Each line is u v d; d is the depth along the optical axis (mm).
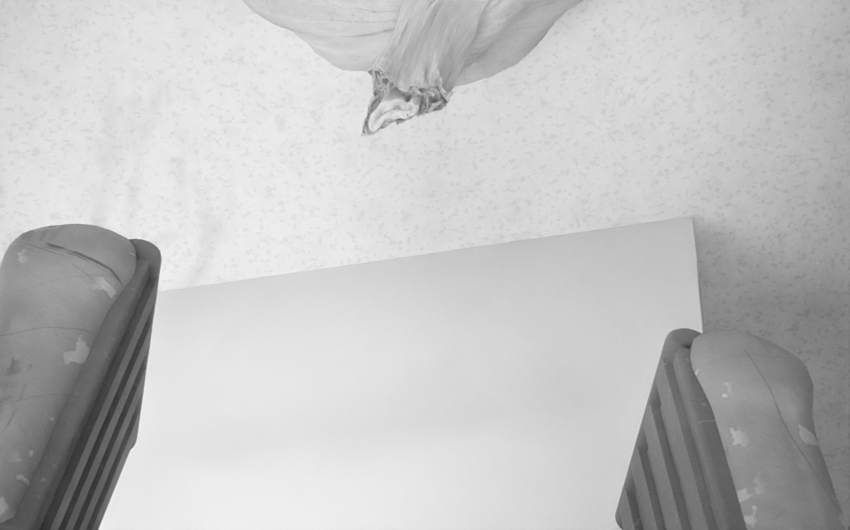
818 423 407
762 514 195
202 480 347
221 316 379
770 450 203
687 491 204
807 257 384
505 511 332
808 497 199
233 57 358
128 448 219
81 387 195
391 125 366
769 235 381
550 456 339
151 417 364
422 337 369
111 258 208
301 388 364
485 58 307
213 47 357
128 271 208
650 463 219
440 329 370
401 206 376
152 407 366
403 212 377
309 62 359
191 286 386
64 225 213
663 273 369
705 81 362
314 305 377
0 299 204
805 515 197
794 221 380
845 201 377
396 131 367
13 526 180
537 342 363
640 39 357
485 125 367
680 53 359
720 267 385
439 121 366
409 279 379
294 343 372
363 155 370
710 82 363
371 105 280
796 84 363
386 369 365
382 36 305
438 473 340
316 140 368
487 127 367
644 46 358
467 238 380
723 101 365
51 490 184
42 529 182
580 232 380
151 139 367
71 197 374
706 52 359
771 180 374
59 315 201
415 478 340
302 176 372
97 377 196
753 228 380
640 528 220
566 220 379
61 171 371
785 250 383
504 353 363
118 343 202
